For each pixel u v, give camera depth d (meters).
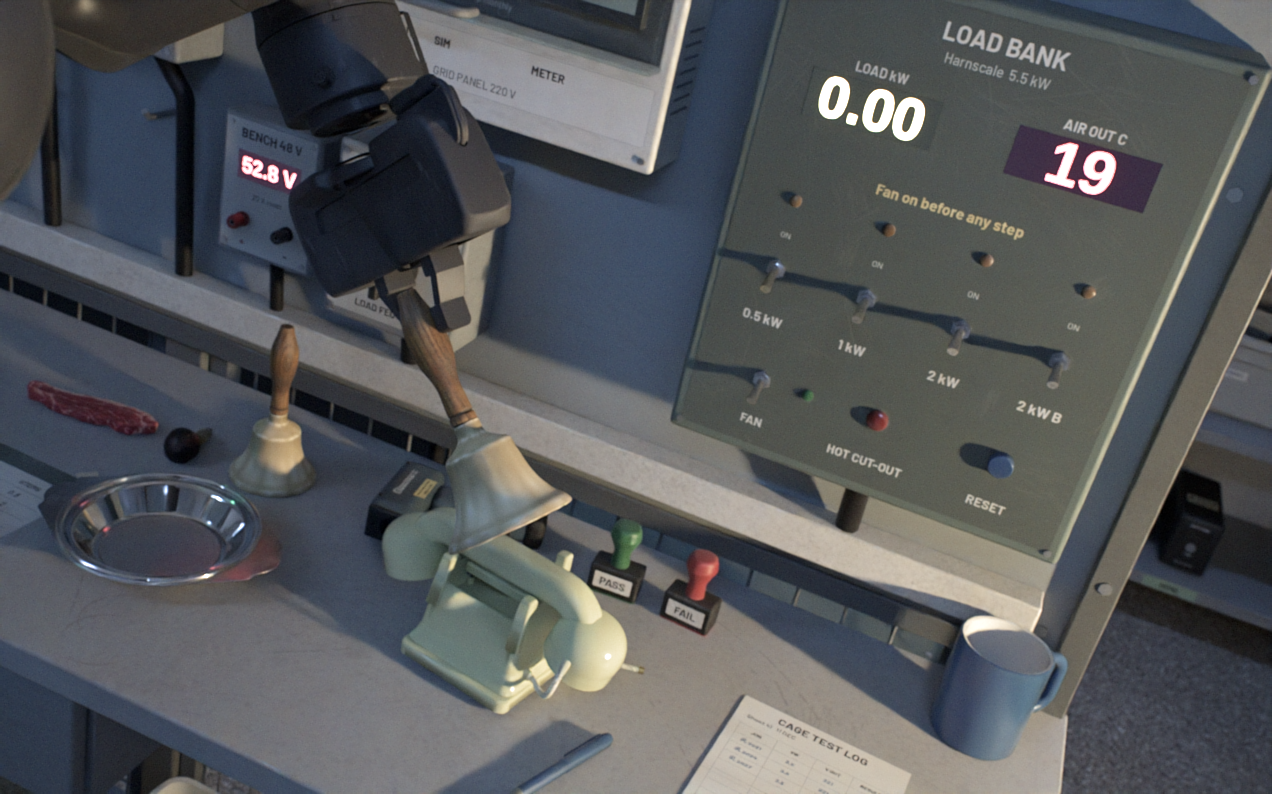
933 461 1.021
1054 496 0.994
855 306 1.000
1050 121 0.901
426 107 0.707
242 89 1.247
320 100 0.729
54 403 1.240
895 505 1.048
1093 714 2.662
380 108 0.761
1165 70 0.864
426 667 1.014
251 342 1.309
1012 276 0.947
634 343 1.185
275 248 1.236
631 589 1.152
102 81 1.305
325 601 1.071
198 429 1.273
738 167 0.996
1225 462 3.319
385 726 0.954
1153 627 3.030
